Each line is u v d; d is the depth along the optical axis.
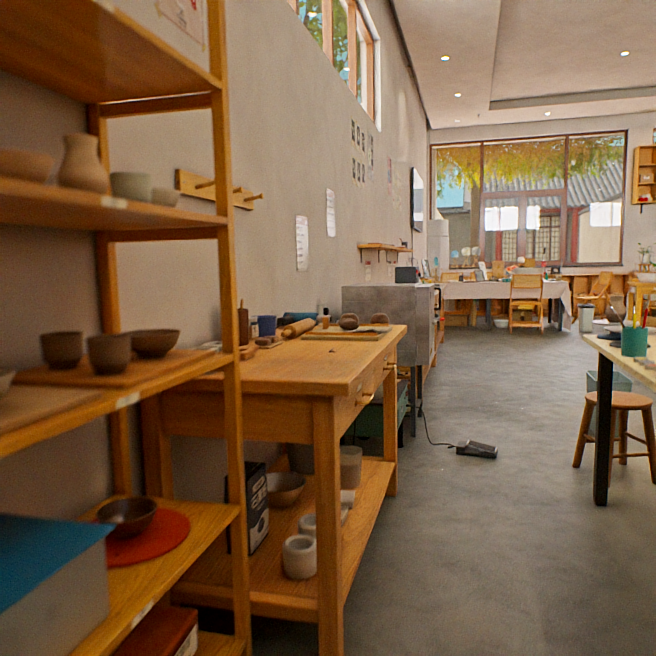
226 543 1.814
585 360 5.851
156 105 1.277
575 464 2.846
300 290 2.989
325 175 3.471
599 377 2.351
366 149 4.798
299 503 2.106
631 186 10.155
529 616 1.671
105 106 1.310
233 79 2.127
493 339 7.549
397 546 2.100
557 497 2.502
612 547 2.060
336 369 1.493
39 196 0.712
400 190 7.086
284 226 2.723
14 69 1.074
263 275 2.455
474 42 6.555
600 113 9.889
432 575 1.901
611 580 1.849
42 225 1.159
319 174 3.335
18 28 0.893
